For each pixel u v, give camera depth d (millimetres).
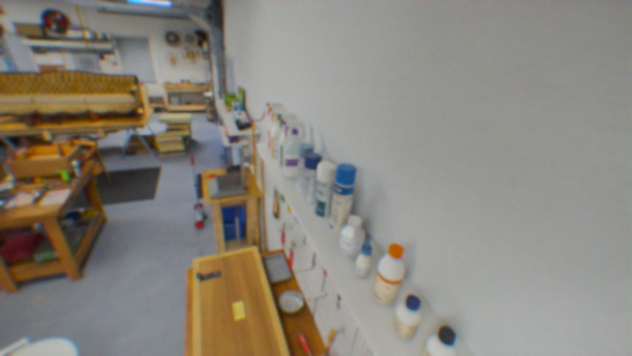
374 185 855
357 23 845
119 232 3395
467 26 510
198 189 4434
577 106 374
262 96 2222
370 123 839
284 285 1782
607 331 371
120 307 2486
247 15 2433
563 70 384
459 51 531
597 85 353
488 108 490
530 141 433
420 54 624
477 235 538
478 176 523
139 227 3504
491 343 536
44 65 7190
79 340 2203
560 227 408
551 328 434
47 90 4942
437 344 512
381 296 655
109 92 5266
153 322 2377
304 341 1432
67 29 7030
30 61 7089
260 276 1704
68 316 2379
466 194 551
